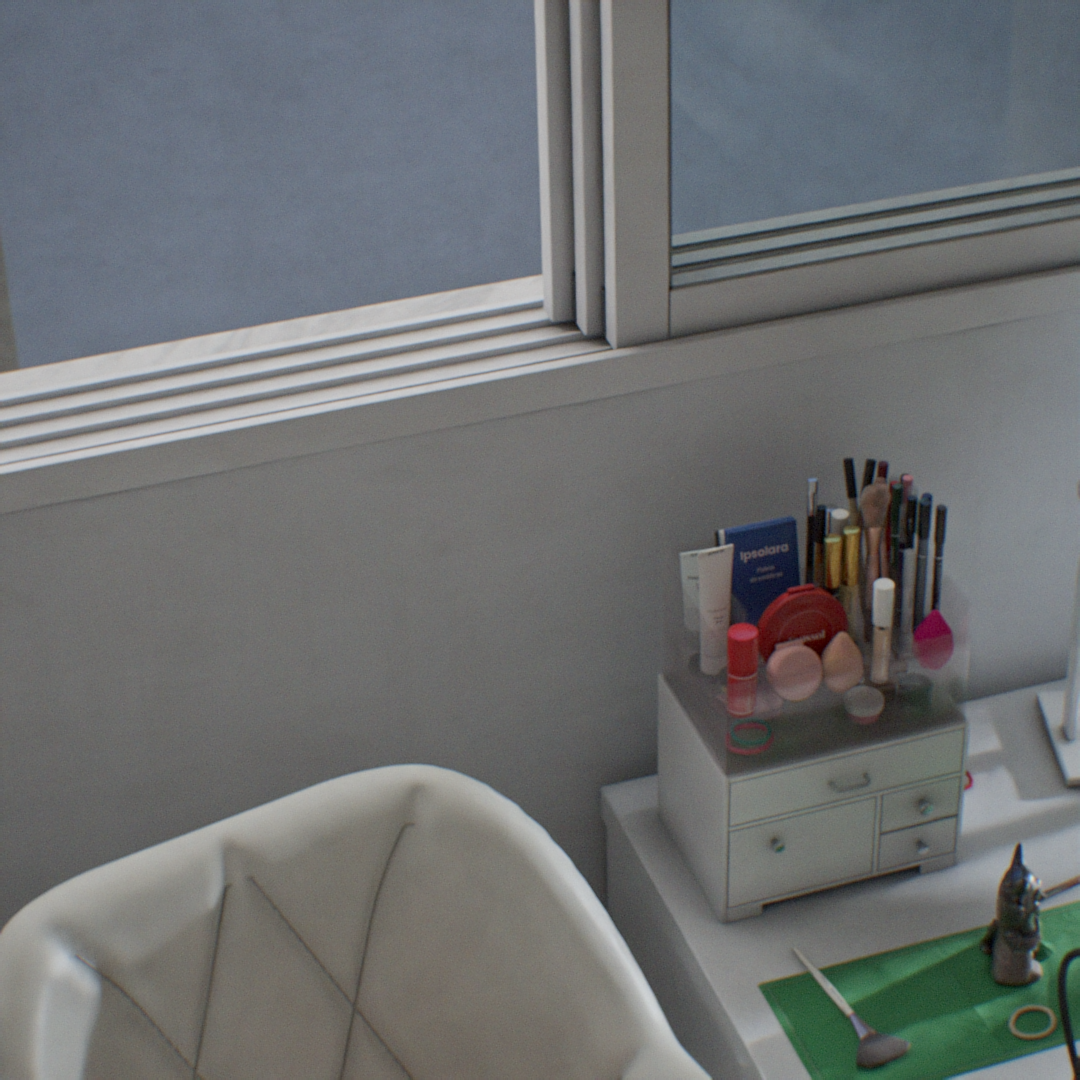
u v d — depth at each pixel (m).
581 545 2.558
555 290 2.505
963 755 2.488
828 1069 2.338
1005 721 2.743
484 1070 2.345
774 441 2.565
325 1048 2.282
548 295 2.516
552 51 2.377
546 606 2.582
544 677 2.626
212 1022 2.229
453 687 2.598
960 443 2.636
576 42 2.349
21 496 2.340
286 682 2.534
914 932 2.483
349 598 2.508
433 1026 2.326
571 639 2.612
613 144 2.362
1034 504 2.706
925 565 2.432
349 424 2.406
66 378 2.529
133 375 2.469
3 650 2.420
